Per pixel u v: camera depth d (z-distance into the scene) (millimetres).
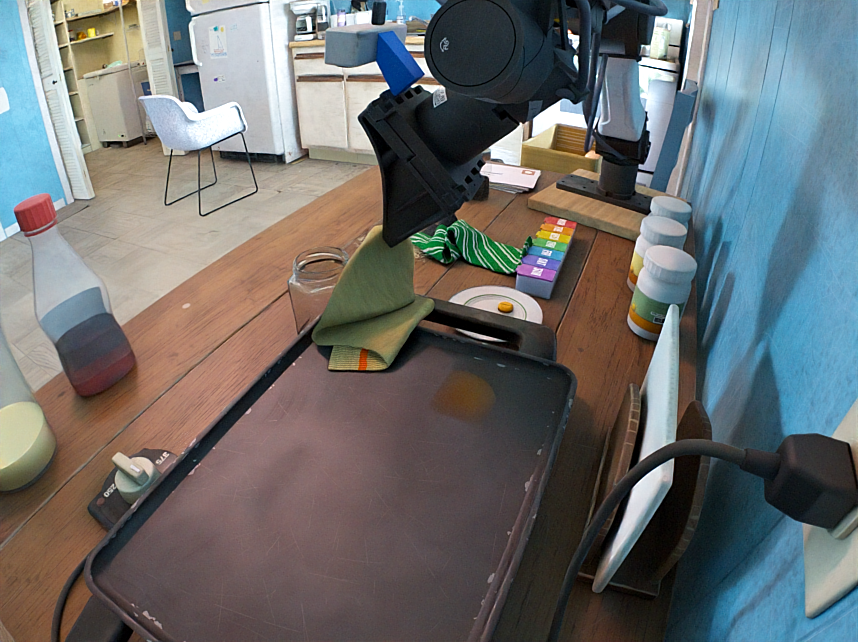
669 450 154
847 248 180
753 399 282
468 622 223
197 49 2979
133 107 4230
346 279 391
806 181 251
